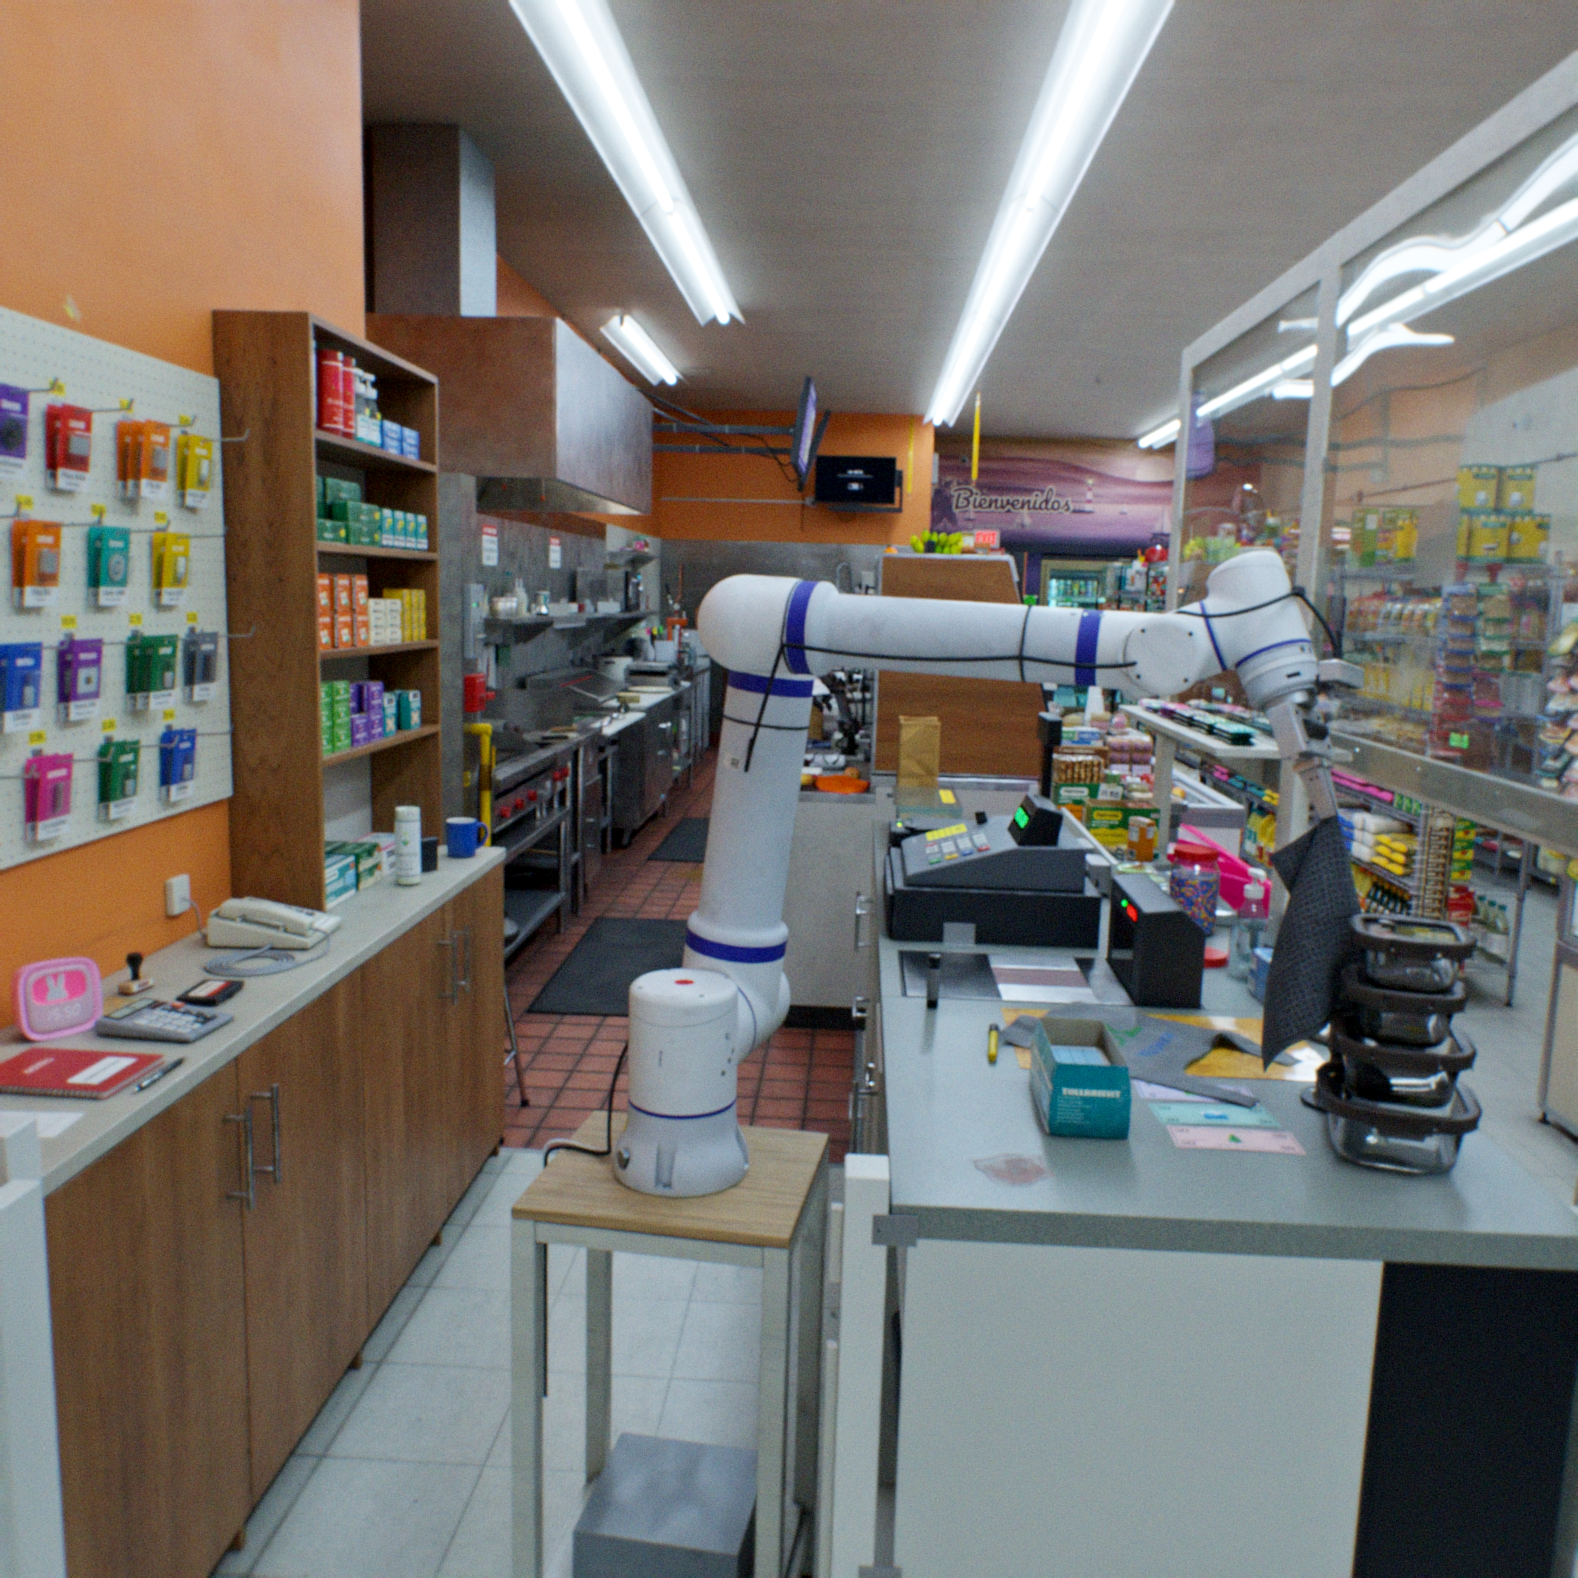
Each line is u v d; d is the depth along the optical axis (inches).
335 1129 98.66
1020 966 94.40
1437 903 213.72
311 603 108.33
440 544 179.40
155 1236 73.21
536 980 215.05
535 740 242.49
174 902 101.51
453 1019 127.28
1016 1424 58.23
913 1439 58.55
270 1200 87.83
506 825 200.38
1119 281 295.57
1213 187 227.10
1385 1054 60.70
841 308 332.05
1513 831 66.54
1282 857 67.23
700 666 488.73
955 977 91.19
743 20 166.25
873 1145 94.80
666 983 74.82
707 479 528.16
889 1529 85.38
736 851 77.73
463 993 130.28
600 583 370.76
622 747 319.37
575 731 259.57
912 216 249.85
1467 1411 57.20
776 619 69.24
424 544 136.86
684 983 74.88
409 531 132.26
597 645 411.31
